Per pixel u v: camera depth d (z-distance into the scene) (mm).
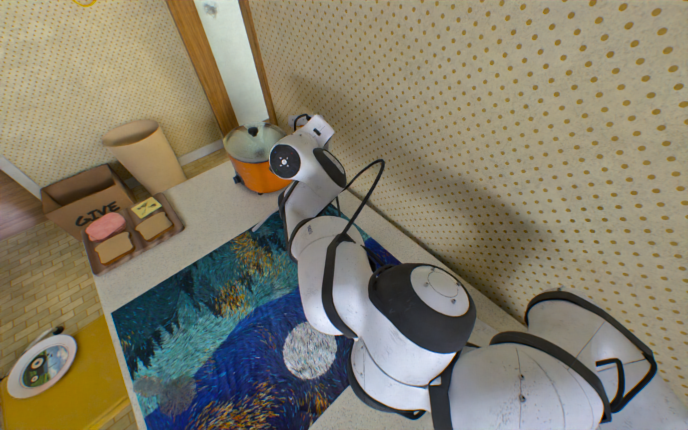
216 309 832
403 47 641
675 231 444
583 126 463
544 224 607
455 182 735
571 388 304
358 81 812
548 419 279
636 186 451
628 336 398
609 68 403
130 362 741
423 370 292
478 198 706
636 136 420
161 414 664
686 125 376
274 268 920
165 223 1023
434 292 283
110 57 1780
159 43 1908
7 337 1517
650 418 334
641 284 523
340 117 976
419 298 279
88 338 1073
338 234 393
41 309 1619
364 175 1057
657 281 500
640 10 354
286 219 592
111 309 841
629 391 343
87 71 1745
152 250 981
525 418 271
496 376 291
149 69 1949
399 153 842
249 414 660
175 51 1993
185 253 969
